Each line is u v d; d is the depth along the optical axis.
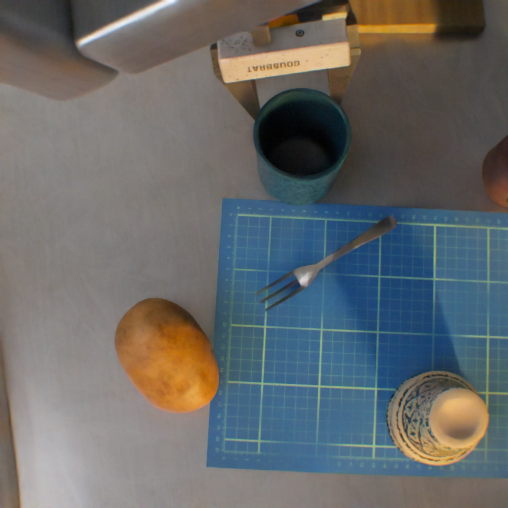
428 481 0.711
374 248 0.749
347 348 0.731
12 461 0.709
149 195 0.761
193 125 0.774
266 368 0.727
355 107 0.778
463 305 0.738
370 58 0.788
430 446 0.641
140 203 0.759
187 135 0.772
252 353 0.730
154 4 0.088
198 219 0.756
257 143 0.661
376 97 0.780
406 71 0.785
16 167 0.766
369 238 0.744
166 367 0.669
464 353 0.730
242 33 0.571
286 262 0.746
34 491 0.708
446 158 0.768
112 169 0.766
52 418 0.721
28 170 0.765
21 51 0.090
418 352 0.730
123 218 0.756
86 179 0.764
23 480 0.710
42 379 0.728
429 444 0.637
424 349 0.731
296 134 0.758
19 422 0.720
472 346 0.731
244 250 0.748
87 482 0.710
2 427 0.701
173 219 0.756
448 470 0.710
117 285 0.744
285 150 0.758
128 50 0.094
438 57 0.788
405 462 0.711
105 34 0.091
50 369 0.729
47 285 0.744
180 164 0.767
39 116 0.776
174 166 0.766
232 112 0.777
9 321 0.738
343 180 0.764
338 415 0.719
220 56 0.564
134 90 0.781
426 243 0.750
